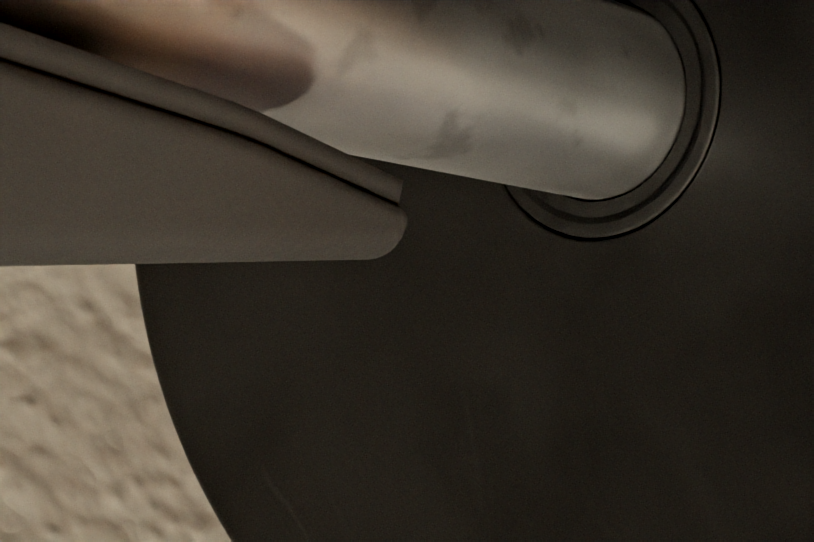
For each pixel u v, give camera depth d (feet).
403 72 0.324
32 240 0.198
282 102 0.311
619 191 0.391
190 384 0.457
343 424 0.429
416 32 0.324
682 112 0.385
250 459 0.444
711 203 0.380
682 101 0.385
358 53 0.315
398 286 0.423
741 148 0.377
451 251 0.416
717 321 0.377
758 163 0.374
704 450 0.376
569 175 0.375
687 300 0.381
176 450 1.075
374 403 0.425
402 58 0.323
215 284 0.455
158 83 0.215
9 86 0.190
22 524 0.984
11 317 1.051
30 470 1.005
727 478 0.373
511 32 0.344
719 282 0.377
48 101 0.196
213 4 0.290
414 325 0.420
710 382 0.377
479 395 0.408
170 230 0.219
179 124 0.217
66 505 1.008
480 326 0.410
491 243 0.410
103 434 1.048
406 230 0.423
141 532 1.029
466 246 0.413
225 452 0.449
